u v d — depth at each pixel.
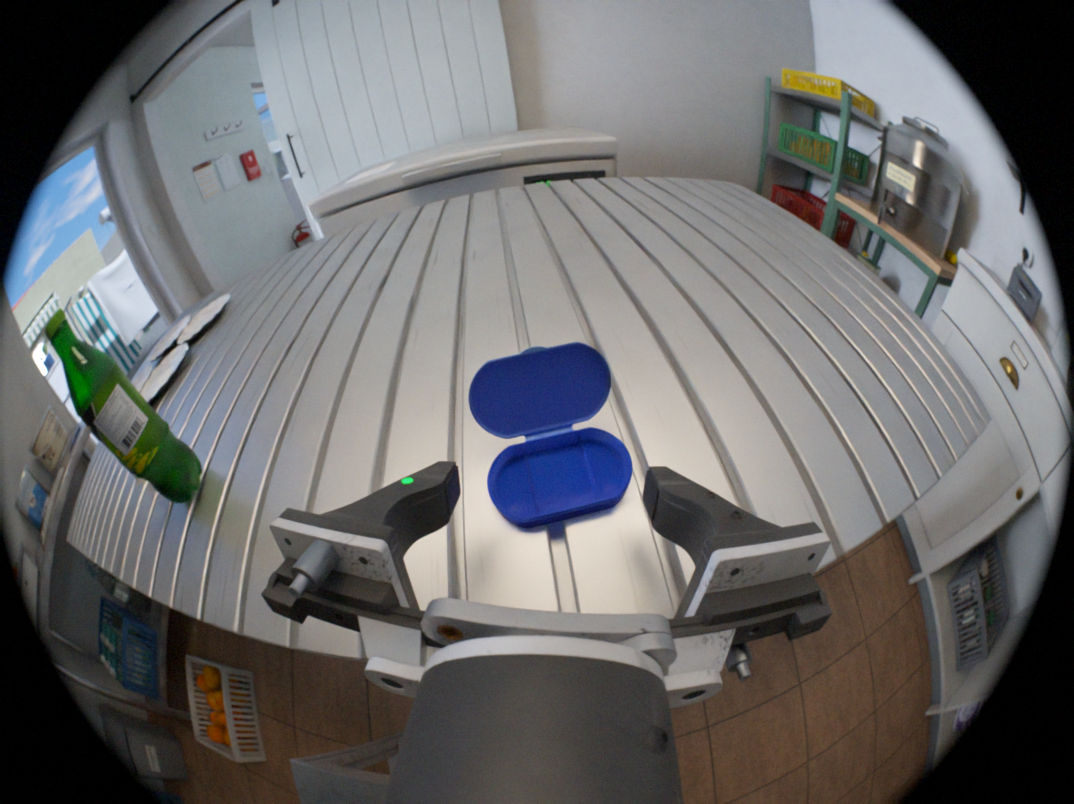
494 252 0.409
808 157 0.899
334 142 1.001
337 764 0.281
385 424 0.250
